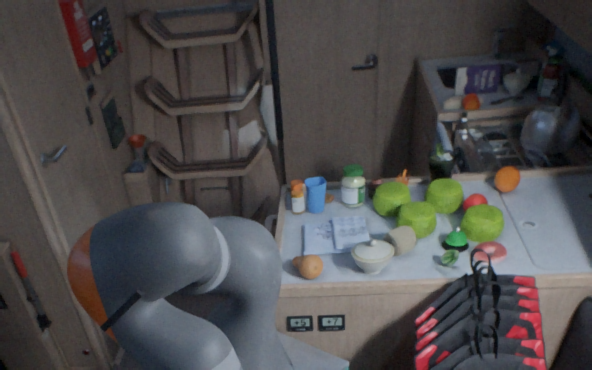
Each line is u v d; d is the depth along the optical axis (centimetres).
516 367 126.0
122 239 75.1
